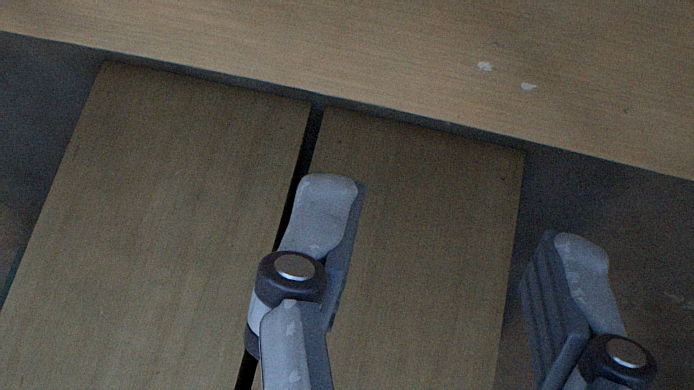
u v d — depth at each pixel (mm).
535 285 157
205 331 1558
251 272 1600
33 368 1539
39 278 1606
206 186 1672
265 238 1626
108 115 1742
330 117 1728
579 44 363
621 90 379
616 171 1664
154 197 1666
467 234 1621
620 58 363
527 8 353
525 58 380
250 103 1745
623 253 1909
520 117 416
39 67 1882
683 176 419
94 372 1534
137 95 1760
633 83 373
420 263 1600
